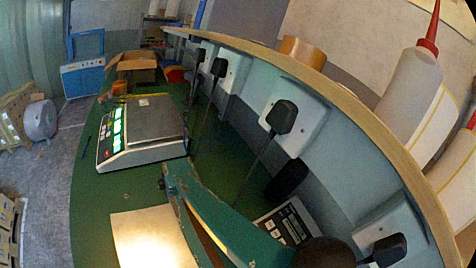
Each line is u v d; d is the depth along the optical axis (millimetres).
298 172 339
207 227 150
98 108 553
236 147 624
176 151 462
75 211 213
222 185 460
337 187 147
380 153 92
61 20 724
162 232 241
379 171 92
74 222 190
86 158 349
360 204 112
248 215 395
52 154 818
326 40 320
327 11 266
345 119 134
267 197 437
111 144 369
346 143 135
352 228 287
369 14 146
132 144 351
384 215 63
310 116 149
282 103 157
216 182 463
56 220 460
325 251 50
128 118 418
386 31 124
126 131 374
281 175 387
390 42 128
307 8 324
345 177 137
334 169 153
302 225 323
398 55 121
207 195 215
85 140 396
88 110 1541
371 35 175
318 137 173
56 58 1076
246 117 758
